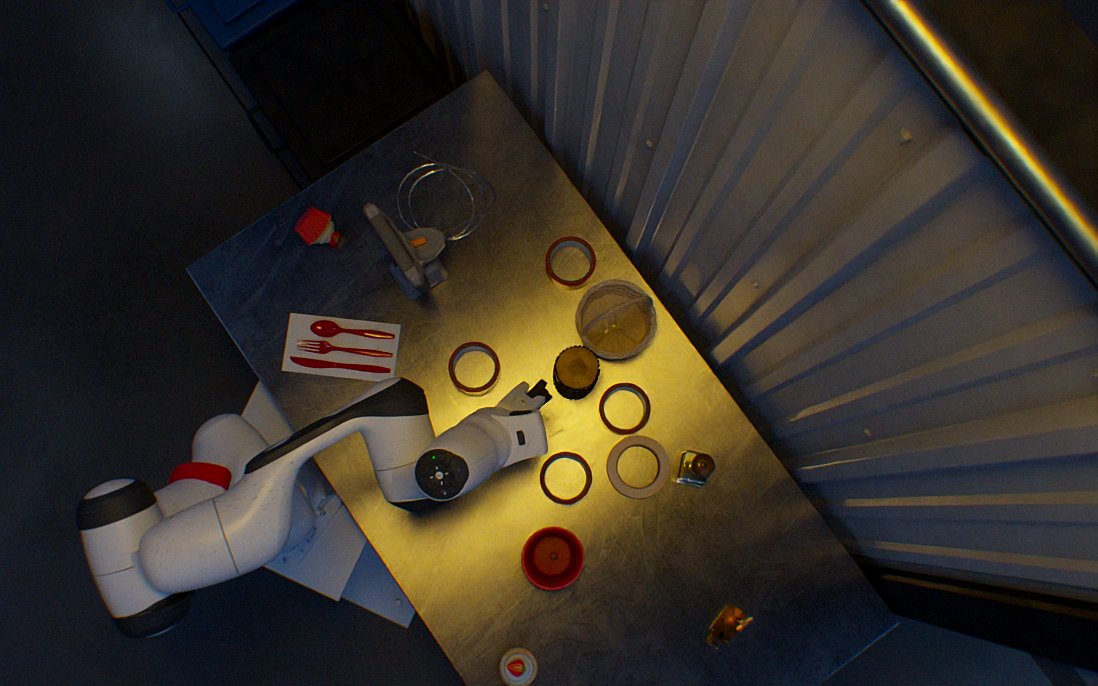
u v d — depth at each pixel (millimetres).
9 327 2838
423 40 2351
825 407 1550
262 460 1351
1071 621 1184
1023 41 750
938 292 1006
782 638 1841
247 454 1671
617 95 1521
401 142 1990
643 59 1317
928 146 856
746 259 1444
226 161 2920
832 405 1513
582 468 1889
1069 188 687
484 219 1966
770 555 1865
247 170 2916
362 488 1881
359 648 2703
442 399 1909
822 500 1929
